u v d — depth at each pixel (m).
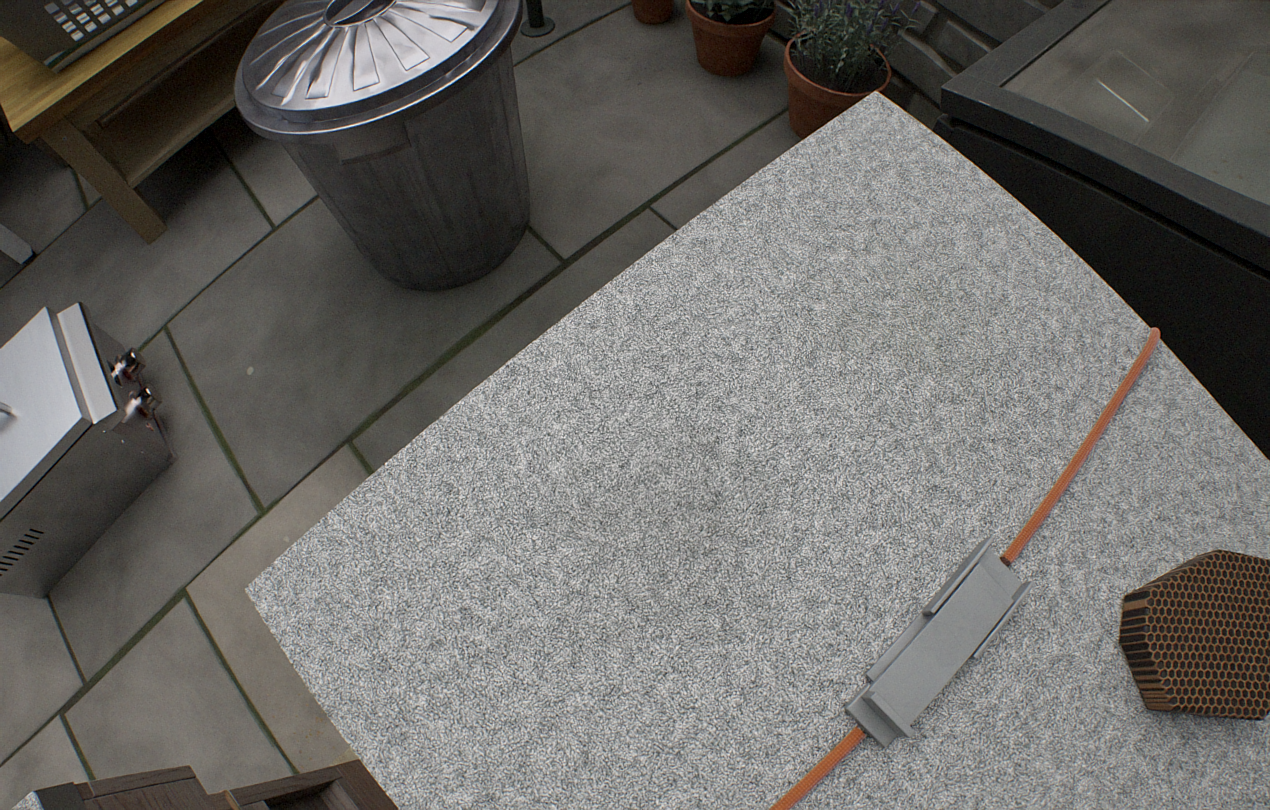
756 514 0.321
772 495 0.324
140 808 0.326
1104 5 0.570
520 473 0.330
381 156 0.898
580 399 0.342
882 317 0.357
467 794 0.278
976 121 0.511
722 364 0.348
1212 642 0.265
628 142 1.495
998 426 0.334
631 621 0.305
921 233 0.376
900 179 0.390
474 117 0.979
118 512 1.192
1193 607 0.272
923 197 0.386
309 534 0.320
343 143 0.860
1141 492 0.319
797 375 0.345
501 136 1.091
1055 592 0.303
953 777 0.274
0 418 0.957
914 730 0.284
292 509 1.209
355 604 0.308
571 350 0.352
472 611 0.307
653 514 0.322
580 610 0.307
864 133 0.404
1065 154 0.456
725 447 0.333
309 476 1.233
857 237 0.375
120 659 1.101
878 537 0.316
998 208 0.384
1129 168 0.413
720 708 0.291
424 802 0.276
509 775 0.281
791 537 0.317
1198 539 0.308
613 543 0.318
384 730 0.287
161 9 1.078
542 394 0.344
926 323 0.355
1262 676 0.257
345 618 0.306
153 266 1.426
